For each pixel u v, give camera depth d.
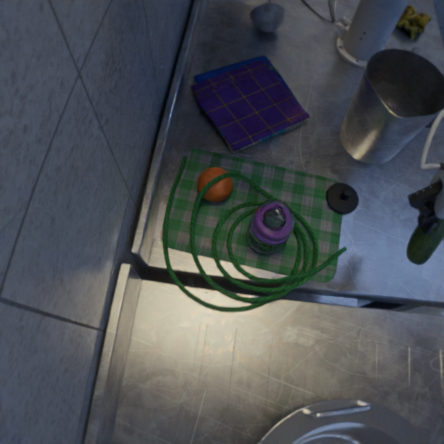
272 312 0.595
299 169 0.699
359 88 0.601
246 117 0.717
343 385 0.551
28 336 0.274
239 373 0.556
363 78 0.579
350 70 0.807
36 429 0.300
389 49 0.592
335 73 0.801
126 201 0.522
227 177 0.624
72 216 0.338
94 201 0.392
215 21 0.851
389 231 0.657
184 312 0.590
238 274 0.617
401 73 0.636
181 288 0.596
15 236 0.242
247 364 0.562
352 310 0.600
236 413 0.533
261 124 0.710
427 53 0.847
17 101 0.220
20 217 0.245
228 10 0.869
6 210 0.227
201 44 0.818
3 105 0.206
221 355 0.566
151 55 0.531
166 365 0.557
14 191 0.233
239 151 0.709
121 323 0.499
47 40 0.242
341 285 0.616
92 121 0.352
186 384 0.547
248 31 0.841
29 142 0.243
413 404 0.541
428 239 0.463
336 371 0.561
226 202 0.665
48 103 0.260
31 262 0.269
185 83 0.739
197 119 0.734
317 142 0.725
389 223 0.663
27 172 0.247
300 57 0.815
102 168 0.402
